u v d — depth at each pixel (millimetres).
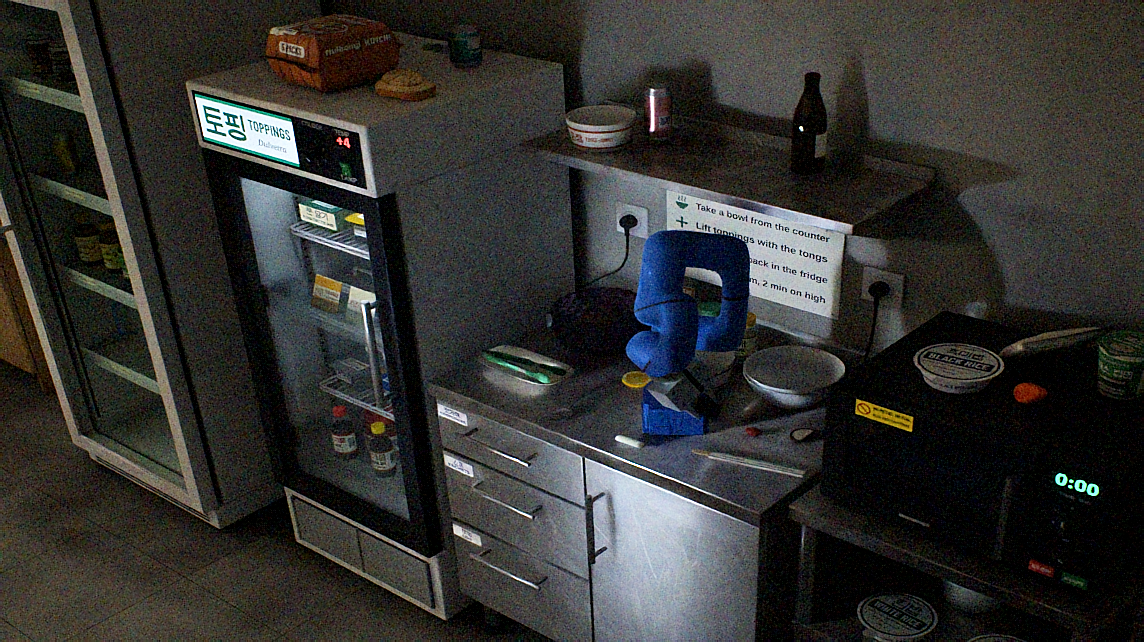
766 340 3056
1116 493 2107
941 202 2622
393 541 3426
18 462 4259
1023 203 2511
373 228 2804
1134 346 2270
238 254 3205
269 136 2877
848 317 2904
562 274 3286
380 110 2748
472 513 3147
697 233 2589
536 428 2813
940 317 2608
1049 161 2439
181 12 3159
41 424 4467
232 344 3632
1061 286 2543
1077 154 2398
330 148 2760
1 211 3678
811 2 2595
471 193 2947
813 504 2518
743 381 2944
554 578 3057
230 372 3662
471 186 2939
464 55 2974
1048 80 2368
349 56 2835
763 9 2672
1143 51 2240
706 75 2839
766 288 3008
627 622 2955
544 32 3073
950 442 2268
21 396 4642
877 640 2625
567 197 3194
